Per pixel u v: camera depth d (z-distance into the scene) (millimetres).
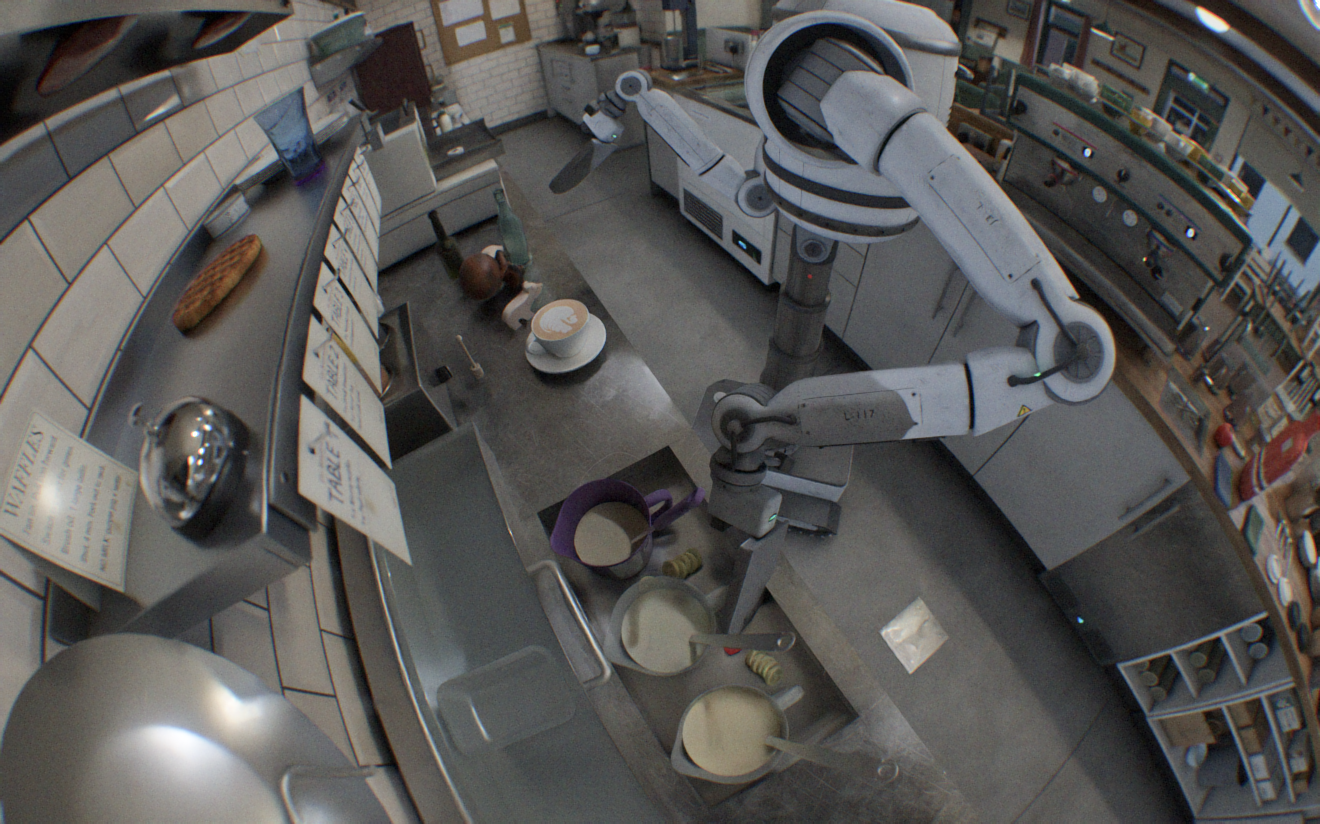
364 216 480
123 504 129
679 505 475
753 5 2763
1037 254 316
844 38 419
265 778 95
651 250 2514
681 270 2389
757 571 526
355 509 219
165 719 67
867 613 1330
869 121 375
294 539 163
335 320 295
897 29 399
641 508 659
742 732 455
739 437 487
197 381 207
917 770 397
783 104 437
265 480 158
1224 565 498
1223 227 392
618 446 720
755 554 497
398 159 882
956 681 1138
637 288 2315
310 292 278
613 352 839
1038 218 901
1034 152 882
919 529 1488
